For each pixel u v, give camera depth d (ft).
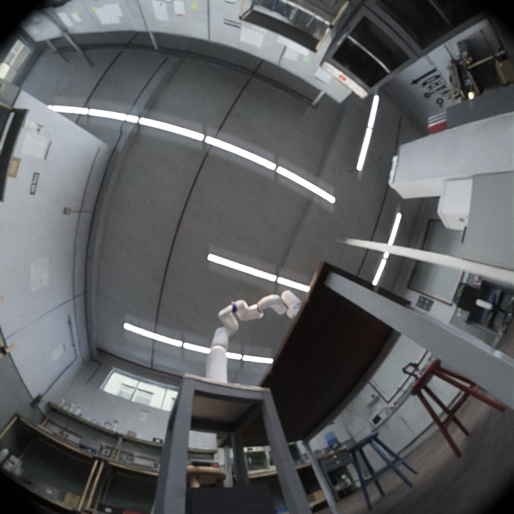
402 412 6.233
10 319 1.786
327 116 7.858
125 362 8.509
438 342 0.569
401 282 11.877
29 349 2.444
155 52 3.740
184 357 9.414
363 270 11.031
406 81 6.097
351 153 8.775
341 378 2.440
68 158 3.087
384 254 10.448
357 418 8.691
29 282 2.682
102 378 6.483
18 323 2.109
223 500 0.438
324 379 2.307
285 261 9.360
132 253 7.349
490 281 4.348
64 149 2.744
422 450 2.458
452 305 7.182
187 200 7.202
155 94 5.323
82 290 6.029
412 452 3.574
